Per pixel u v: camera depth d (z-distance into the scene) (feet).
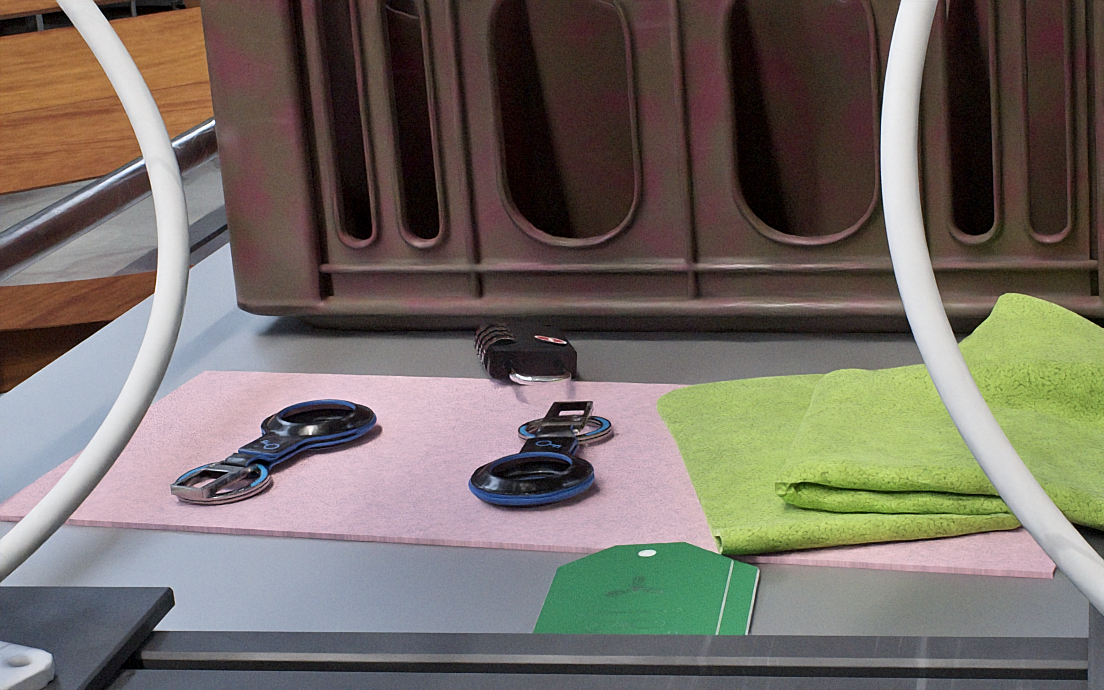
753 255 3.201
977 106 3.371
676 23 3.123
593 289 3.278
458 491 2.739
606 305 3.254
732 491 2.632
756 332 3.255
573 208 3.583
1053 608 2.317
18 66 8.763
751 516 2.556
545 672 1.977
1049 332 3.027
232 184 3.363
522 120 3.534
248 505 2.752
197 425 3.046
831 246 3.167
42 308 7.301
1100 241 3.045
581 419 2.869
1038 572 2.386
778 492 2.542
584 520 2.620
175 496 2.801
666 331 3.290
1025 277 3.108
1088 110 3.033
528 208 3.564
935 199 3.110
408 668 2.002
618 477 2.740
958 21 3.298
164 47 8.973
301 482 2.811
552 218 3.597
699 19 3.126
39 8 8.807
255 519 2.707
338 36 3.606
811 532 2.466
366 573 2.546
